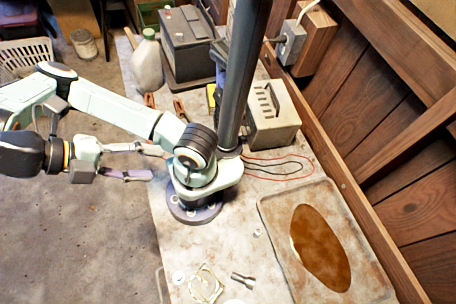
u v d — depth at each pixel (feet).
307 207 2.656
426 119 1.780
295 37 2.709
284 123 2.621
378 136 2.548
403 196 2.431
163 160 2.760
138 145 1.187
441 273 2.253
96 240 5.054
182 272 2.181
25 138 0.941
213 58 2.106
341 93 2.883
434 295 2.366
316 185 2.785
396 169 2.442
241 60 1.370
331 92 3.018
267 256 2.387
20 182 5.453
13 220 5.068
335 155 2.676
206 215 2.358
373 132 2.594
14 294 4.478
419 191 2.267
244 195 2.663
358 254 2.477
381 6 2.051
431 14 1.844
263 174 2.810
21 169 0.920
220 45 2.040
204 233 2.427
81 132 6.212
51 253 4.855
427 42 1.801
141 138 2.865
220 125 1.918
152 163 2.728
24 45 6.410
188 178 1.789
